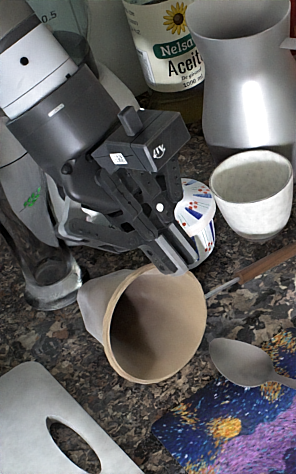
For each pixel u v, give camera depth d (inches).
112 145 24.91
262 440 29.17
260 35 33.48
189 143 41.64
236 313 33.50
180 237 28.52
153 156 24.45
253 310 33.49
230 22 36.92
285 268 34.85
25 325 34.60
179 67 40.54
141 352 32.57
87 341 33.54
